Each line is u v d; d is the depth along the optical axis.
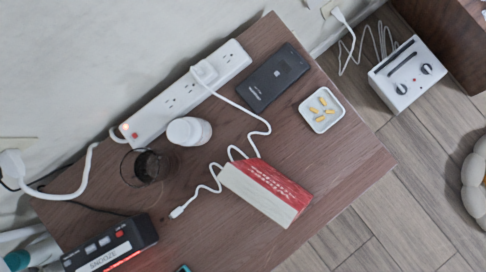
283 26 0.944
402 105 1.368
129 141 0.868
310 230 0.877
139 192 0.884
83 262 0.798
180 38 0.827
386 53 1.644
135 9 0.658
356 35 1.658
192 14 0.786
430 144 1.596
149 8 0.680
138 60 0.786
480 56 1.231
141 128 0.872
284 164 0.897
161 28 0.752
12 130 0.691
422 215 1.555
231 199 0.884
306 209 0.883
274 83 0.908
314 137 0.907
